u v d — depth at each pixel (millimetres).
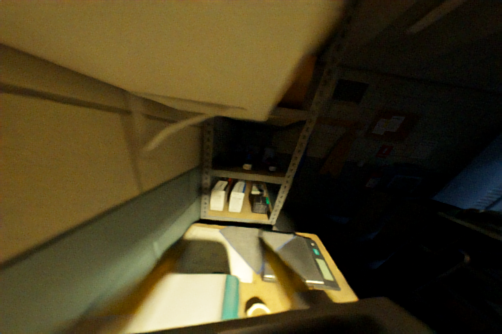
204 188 620
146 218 292
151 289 66
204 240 505
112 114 181
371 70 1272
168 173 339
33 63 112
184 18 53
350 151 1661
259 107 187
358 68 1268
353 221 1711
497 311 727
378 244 1453
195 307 229
